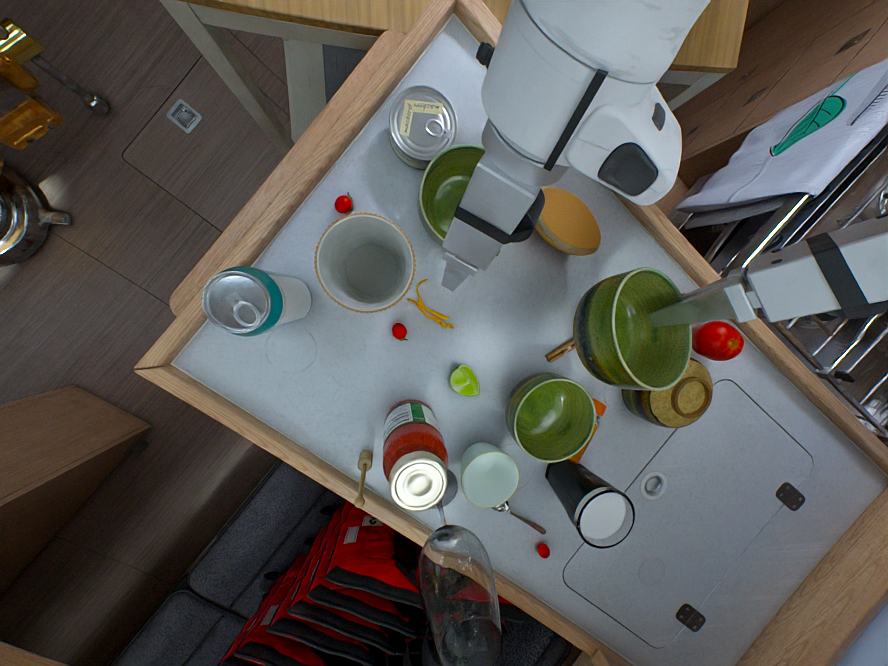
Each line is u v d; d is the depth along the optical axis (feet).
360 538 1.875
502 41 0.553
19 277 3.676
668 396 1.538
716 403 1.849
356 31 1.714
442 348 1.537
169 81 3.646
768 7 4.144
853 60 2.340
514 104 0.565
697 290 1.108
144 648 2.965
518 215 0.751
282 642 1.746
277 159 3.909
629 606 1.941
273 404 1.442
